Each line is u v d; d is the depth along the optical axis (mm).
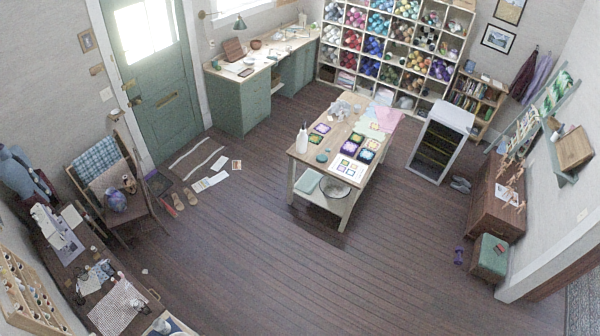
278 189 3046
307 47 3963
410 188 3096
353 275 2355
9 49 1347
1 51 1299
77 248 1614
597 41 1626
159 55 2571
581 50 1936
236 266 2392
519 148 2838
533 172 2468
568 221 1519
